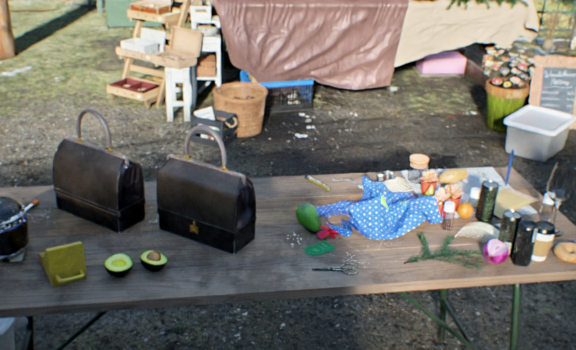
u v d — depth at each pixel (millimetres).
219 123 4566
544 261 2023
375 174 2527
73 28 7456
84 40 7023
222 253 2005
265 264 1960
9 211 1874
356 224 2112
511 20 5365
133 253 1990
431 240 2111
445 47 5380
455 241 2110
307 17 5113
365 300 3132
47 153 4479
